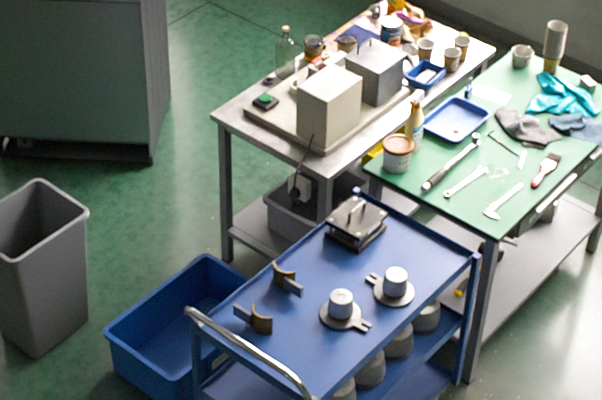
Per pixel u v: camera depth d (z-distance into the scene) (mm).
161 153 5692
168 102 6007
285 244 4925
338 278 3953
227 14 6651
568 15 6076
